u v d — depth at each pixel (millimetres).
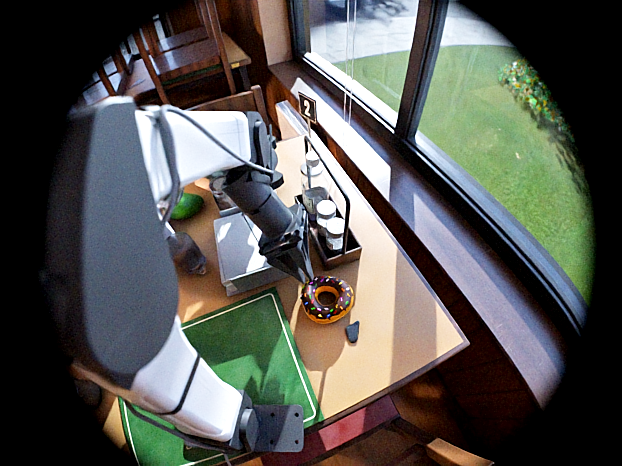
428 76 712
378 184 854
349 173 1045
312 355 442
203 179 662
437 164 808
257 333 462
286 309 490
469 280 649
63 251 79
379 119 975
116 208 93
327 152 744
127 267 101
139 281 109
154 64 1145
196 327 472
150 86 1131
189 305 502
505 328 574
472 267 669
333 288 478
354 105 1087
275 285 518
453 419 945
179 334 167
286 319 474
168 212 148
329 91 1230
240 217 556
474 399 774
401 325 462
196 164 187
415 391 1018
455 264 677
